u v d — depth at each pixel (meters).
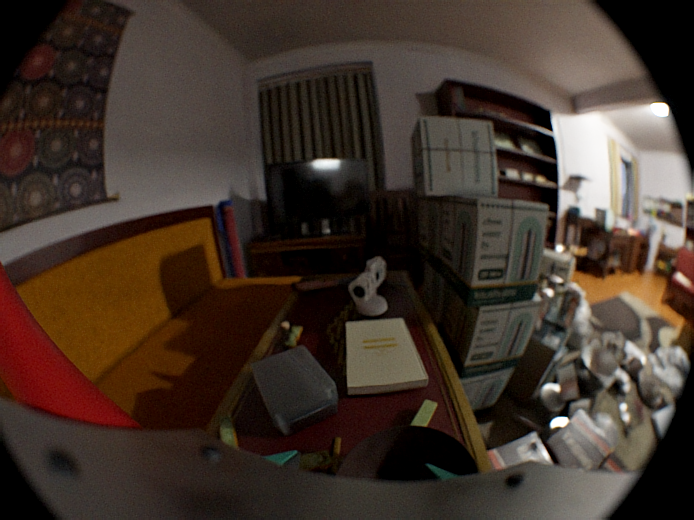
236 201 1.860
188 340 0.772
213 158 1.452
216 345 0.748
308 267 1.820
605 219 1.140
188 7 0.488
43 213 0.246
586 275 1.537
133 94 0.560
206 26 0.785
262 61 1.592
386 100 1.694
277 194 1.625
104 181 0.549
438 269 0.793
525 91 1.254
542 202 1.672
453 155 0.575
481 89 1.244
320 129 1.934
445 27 0.946
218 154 1.511
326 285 0.801
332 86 1.740
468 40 1.027
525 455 0.199
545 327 0.628
